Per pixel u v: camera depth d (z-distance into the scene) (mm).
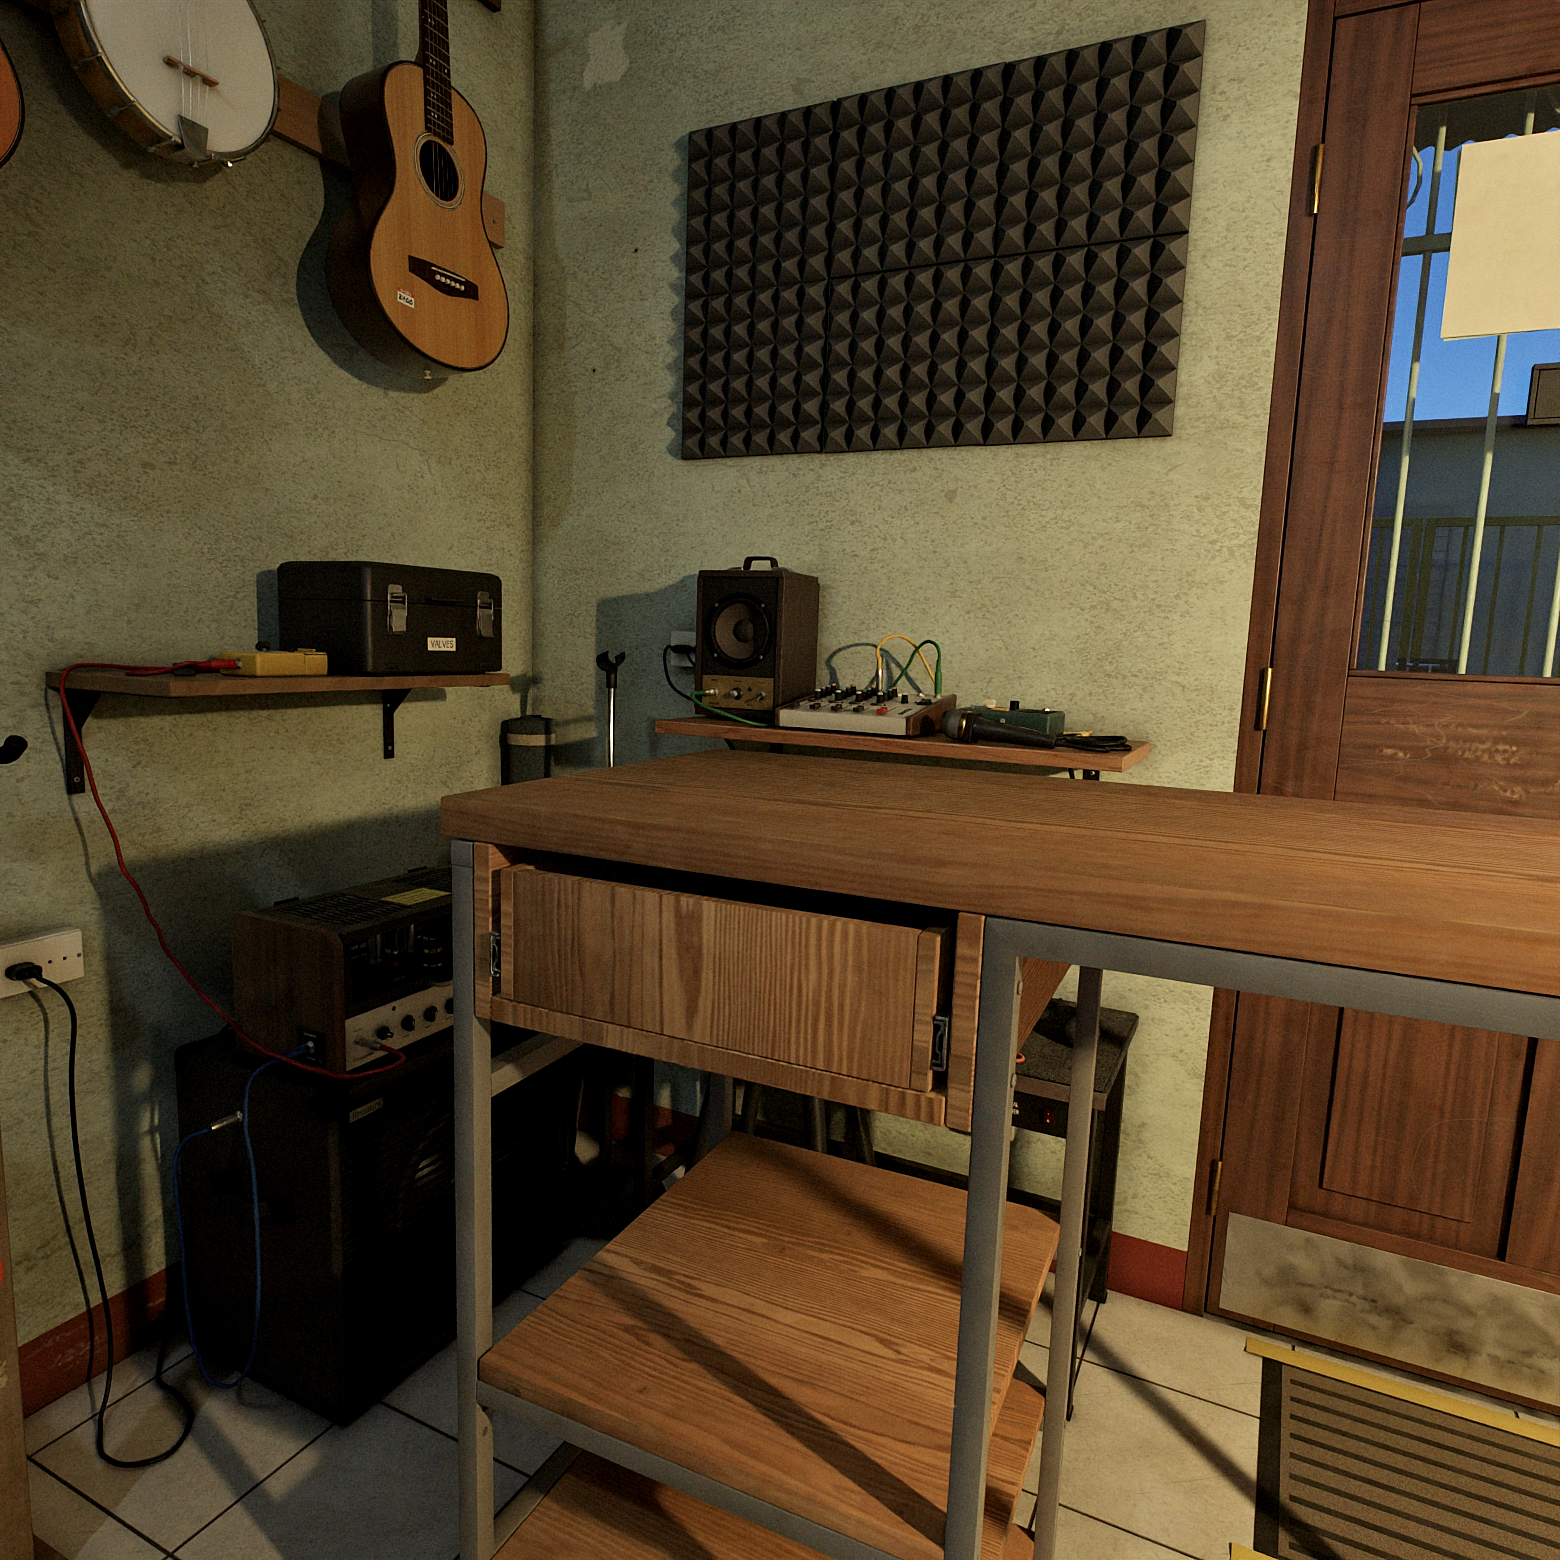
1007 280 1698
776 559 1970
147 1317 1599
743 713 1802
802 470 1926
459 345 1706
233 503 1602
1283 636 1594
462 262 1703
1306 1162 1673
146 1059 1560
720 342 1949
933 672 1853
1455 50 1419
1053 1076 1470
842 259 1812
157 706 1524
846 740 1620
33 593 1360
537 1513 1020
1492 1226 1563
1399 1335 1625
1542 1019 550
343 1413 1436
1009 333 1700
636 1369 916
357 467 1803
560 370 2148
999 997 678
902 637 1804
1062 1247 1171
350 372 1772
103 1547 1249
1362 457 1521
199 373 1533
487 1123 908
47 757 1395
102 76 1258
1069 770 1561
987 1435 733
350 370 1771
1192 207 1585
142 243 1442
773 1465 814
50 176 1330
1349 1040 1619
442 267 1647
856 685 1923
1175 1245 1768
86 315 1386
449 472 1997
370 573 1506
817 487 1916
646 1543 990
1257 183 1542
